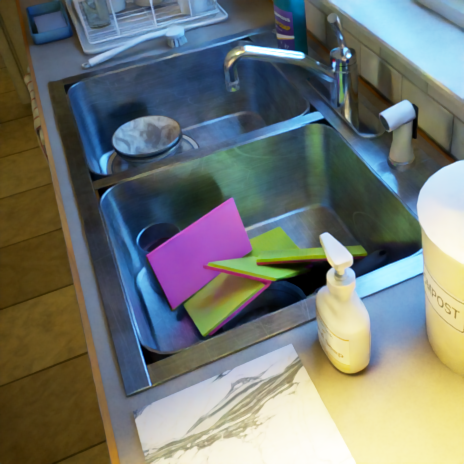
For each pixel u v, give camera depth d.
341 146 1.085
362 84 1.223
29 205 2.433
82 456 1.592
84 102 1.337
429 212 0.617
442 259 0.592
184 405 0.688
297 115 1.254
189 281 1.031
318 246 1.136
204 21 1.513
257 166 1.123
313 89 1.203
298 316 0.774
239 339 0.753
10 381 1.791
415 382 0.693
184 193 1.086
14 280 2.112
